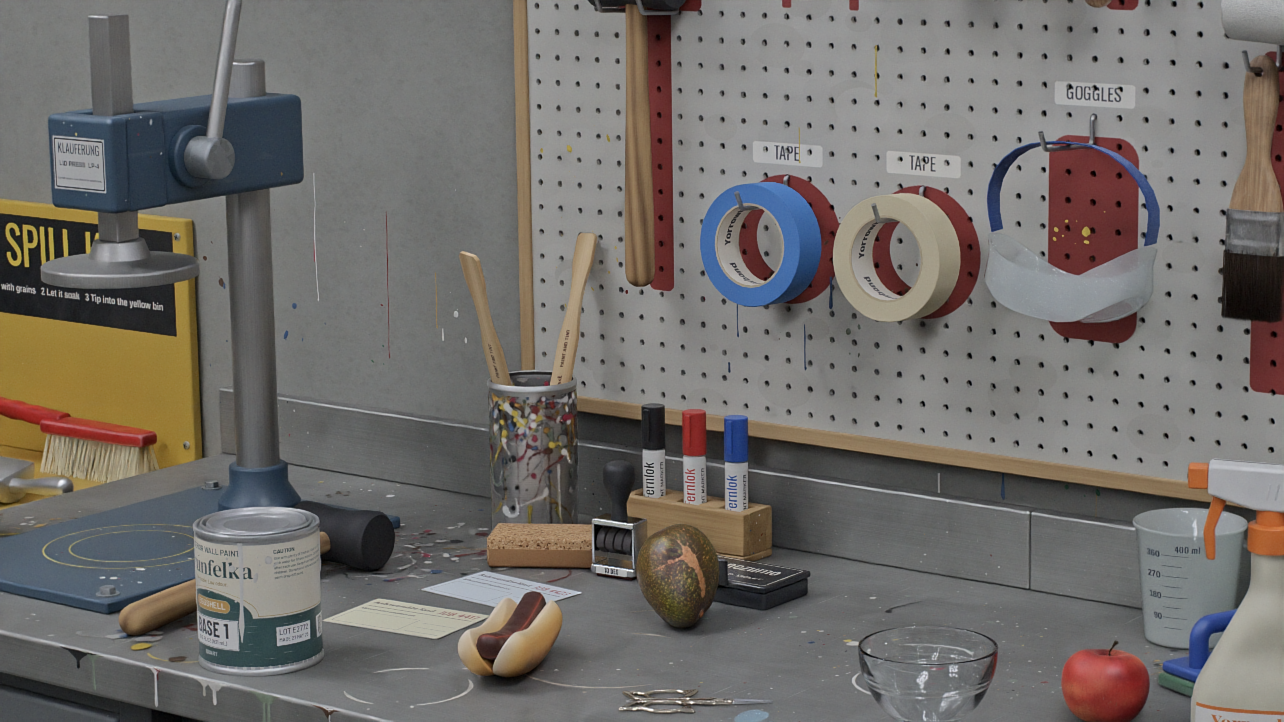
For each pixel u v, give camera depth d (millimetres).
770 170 2941
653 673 2598
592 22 3044
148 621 2727
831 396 2940
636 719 2473
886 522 2927
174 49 3446
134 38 3482
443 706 2515
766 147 2972
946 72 2804
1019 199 2781
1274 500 2130
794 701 2514
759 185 2879
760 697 2526
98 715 2739
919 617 2757
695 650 2664
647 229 2994
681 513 2981
